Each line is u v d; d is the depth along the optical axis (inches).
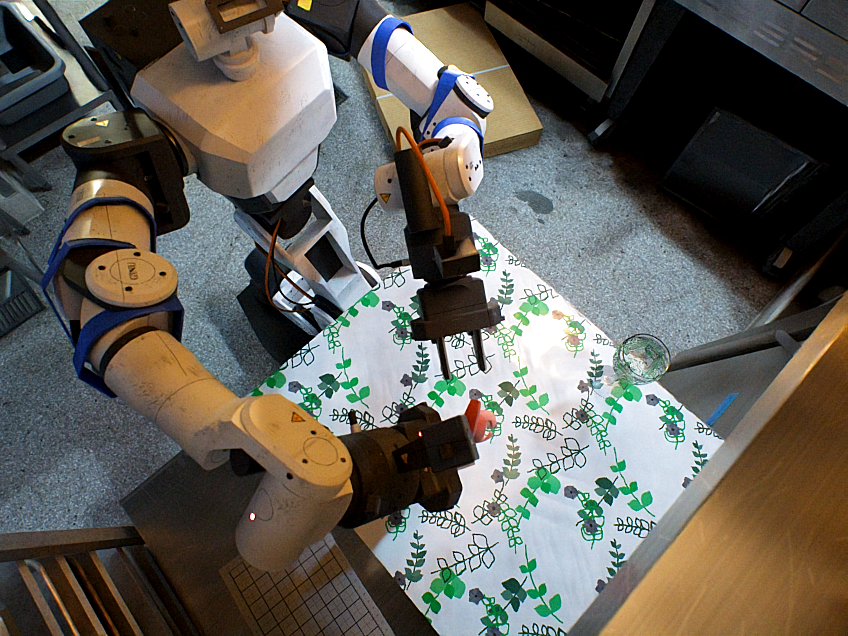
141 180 25.87
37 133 77.99
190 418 16.86
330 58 98.33
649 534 12.39
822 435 11.98
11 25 84.42
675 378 65.48
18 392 72.80
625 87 78.38
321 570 32.47
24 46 84.62
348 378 37.41
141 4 27.78
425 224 22.45
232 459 17.64
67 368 74.19
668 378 67.43
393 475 18.57
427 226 22.49
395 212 25.23
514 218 84.27
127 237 21.07
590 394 36.97
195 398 17.15
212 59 27.32
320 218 47.12
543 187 86.68
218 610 31.68
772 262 77.17
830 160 64.84
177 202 27.58
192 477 34.74
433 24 96.23
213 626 31.34
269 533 16.24
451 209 23.91
